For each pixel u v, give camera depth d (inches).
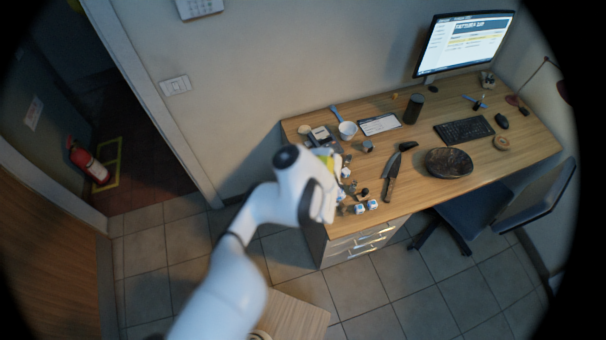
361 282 63.42
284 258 67.93
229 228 20.86
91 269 59.15
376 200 43.29
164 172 85.43
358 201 43.11
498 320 55.11
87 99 110.90
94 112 105.33
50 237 49.24
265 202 22.26
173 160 87.86
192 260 69.19
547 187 35.93
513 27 49.71
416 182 44.55
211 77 41.82
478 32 41.99
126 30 31.70
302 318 39.45
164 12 31.56
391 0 39.16
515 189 63.13
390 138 50.03
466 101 54.29
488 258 63.49
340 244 47.62
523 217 37.36
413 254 65.98
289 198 20.87
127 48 33.18
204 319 13.57
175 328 13.61
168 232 73.95
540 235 57.64
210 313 13.81
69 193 62.82
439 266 63.72
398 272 63.92
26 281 38.39
